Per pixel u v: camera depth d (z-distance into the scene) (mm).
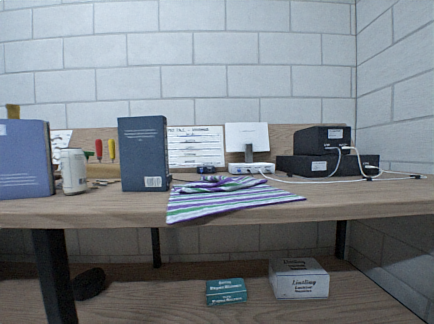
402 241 731
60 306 310
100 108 941
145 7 902
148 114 951
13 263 938
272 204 282
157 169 402
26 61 906
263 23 926
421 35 625
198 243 1024
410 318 566
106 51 916
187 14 911
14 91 918
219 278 842
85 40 908
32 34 896
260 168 699
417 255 666
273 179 541
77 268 917
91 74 925
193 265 949
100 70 924
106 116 946
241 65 944
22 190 348
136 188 409
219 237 1022
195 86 945
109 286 790
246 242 1030
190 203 290
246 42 933
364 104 922
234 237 1025
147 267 935
